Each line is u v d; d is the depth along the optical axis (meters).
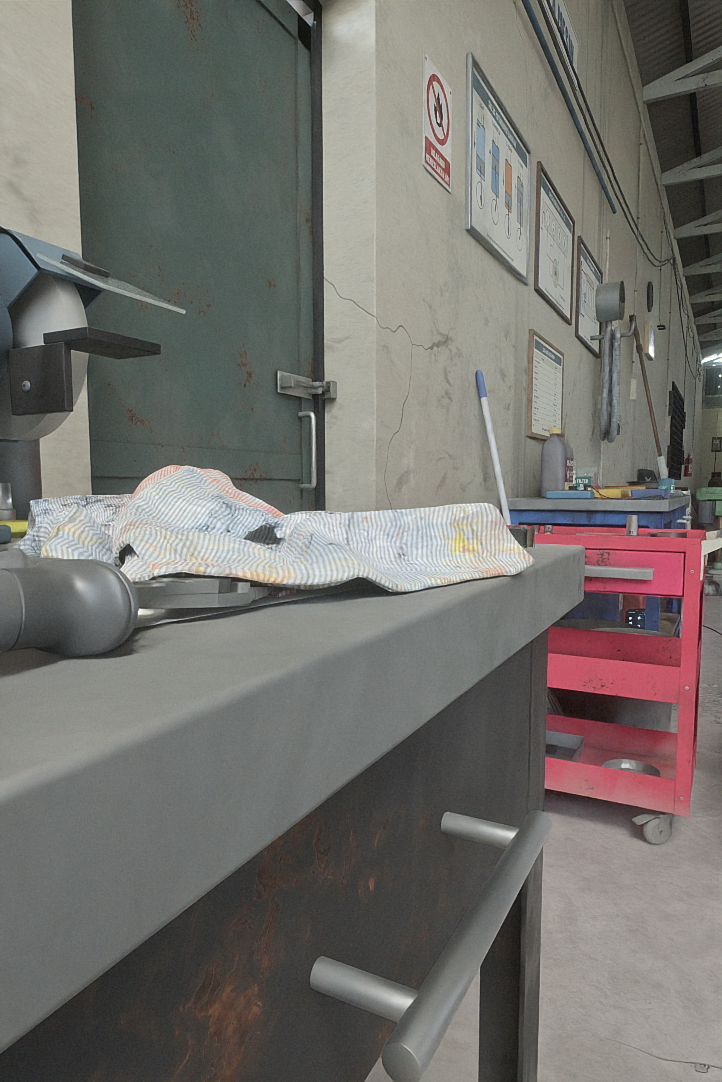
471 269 2.349
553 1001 1.220
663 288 8.223
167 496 0.362
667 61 5.776
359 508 1.814
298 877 0.206
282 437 1.692
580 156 3.804
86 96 1.148
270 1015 0.196
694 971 1.294
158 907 0.125
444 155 2.082
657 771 1.869
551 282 3.314
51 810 0.104
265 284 1.604
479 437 2.501
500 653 0.311
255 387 1.588
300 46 1.672
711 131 7.070
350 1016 0.240
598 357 4.506
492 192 2.482
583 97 3.744
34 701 0.135
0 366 0.508
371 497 1.794
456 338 2.252
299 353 1.737
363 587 0.281
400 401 1.897
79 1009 0.136
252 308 1.565
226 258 1.478
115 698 0.137
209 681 0.149
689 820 1.877
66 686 0.145
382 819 0.256
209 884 0.138
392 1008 0.201
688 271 10.761
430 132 1.983
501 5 2.504
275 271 1.636
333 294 1.793
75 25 1.124
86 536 0.280
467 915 0.238
